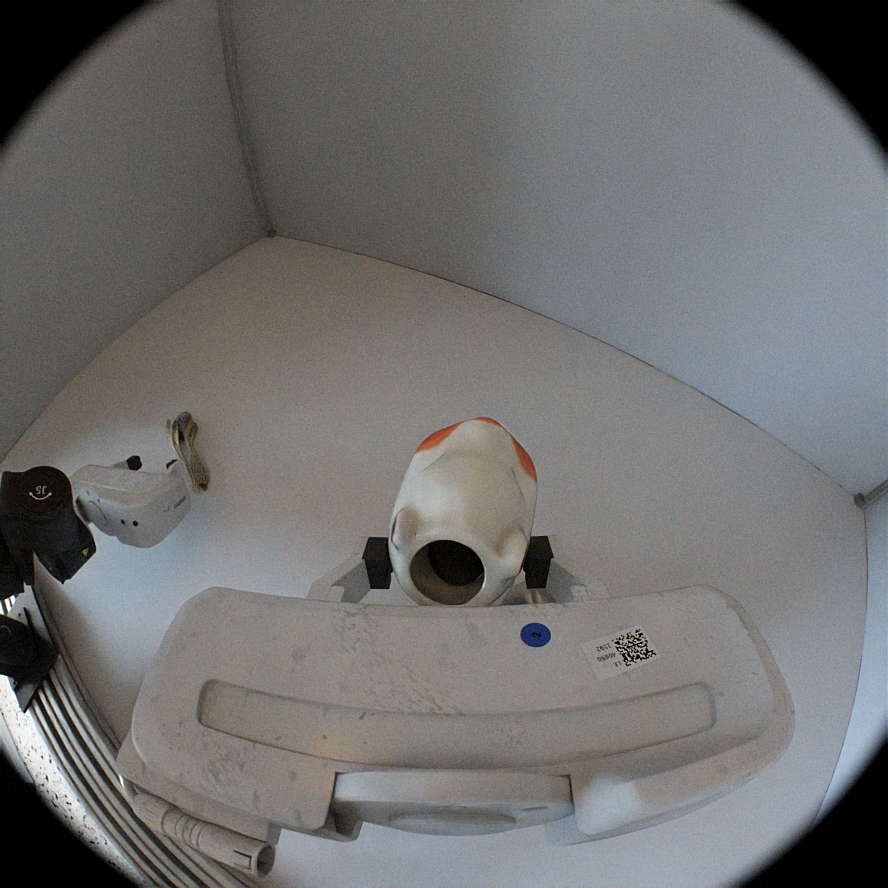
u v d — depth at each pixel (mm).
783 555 349
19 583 165
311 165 600
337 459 435
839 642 262
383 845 200
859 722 168
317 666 89
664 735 63
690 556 361
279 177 665
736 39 132
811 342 330
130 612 309
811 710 221
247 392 499
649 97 258
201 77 407
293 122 527
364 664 90
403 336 564
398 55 351
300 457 436
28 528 164
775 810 155
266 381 511
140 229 531
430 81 372
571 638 95
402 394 494
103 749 187
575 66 272
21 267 328
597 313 537
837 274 247
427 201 551
